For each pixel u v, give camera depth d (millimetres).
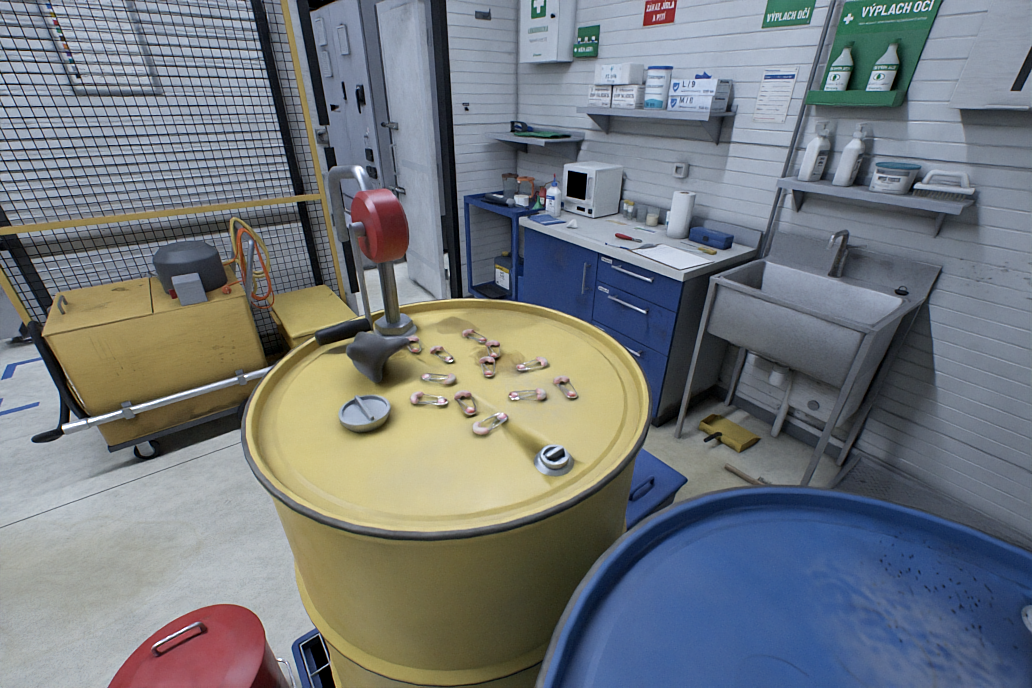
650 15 2313
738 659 360
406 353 773
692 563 433
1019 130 1449
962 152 1565
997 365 1652
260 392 644
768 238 2169
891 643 371
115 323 1841
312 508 466
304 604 667
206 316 2027
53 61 1931
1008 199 1511
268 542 1776
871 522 479
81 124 2053
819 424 2232
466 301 934
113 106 2032
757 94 2025
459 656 569
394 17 3072
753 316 1831
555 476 529
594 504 529
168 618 1518
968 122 1534
